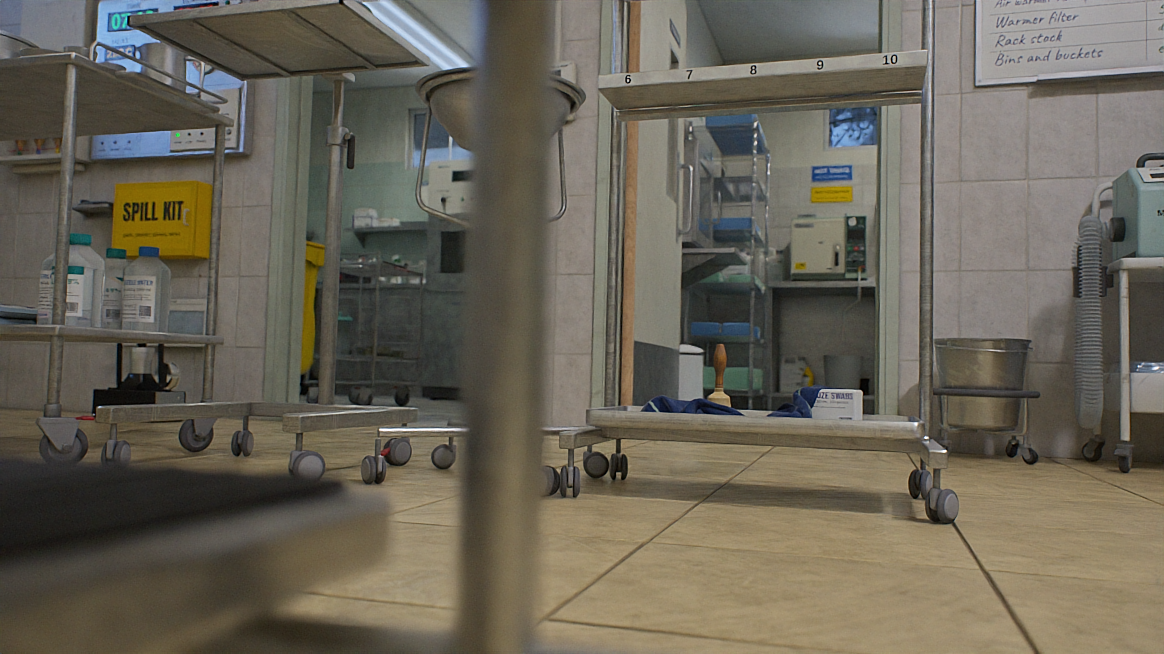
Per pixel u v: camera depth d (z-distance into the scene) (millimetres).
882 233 3109
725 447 2963
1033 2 3012
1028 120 3010
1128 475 2394
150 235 3890
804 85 1703
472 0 6095
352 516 270
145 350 3582
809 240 6235
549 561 1091
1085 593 1003
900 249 3100
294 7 1845
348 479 1853
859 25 6355
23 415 3737
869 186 6749
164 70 2306
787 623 842
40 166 4167
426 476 1932
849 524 1437
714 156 6354
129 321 2244
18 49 2379
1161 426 2844
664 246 4056
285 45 2078
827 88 1718
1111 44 2936
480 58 260
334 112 2264
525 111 256
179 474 269
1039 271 2973
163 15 1940
